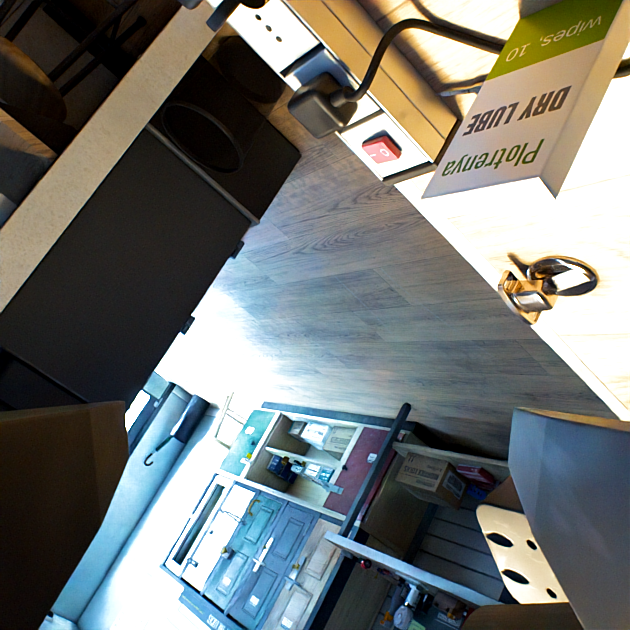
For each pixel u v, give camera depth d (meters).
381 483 4.010
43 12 2.089
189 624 5.102
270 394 5.343
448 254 2.266
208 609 4.324
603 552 0.077
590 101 0.315
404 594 3.387
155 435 7.035
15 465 0.076
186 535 5.177
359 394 4.128
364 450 4.131
